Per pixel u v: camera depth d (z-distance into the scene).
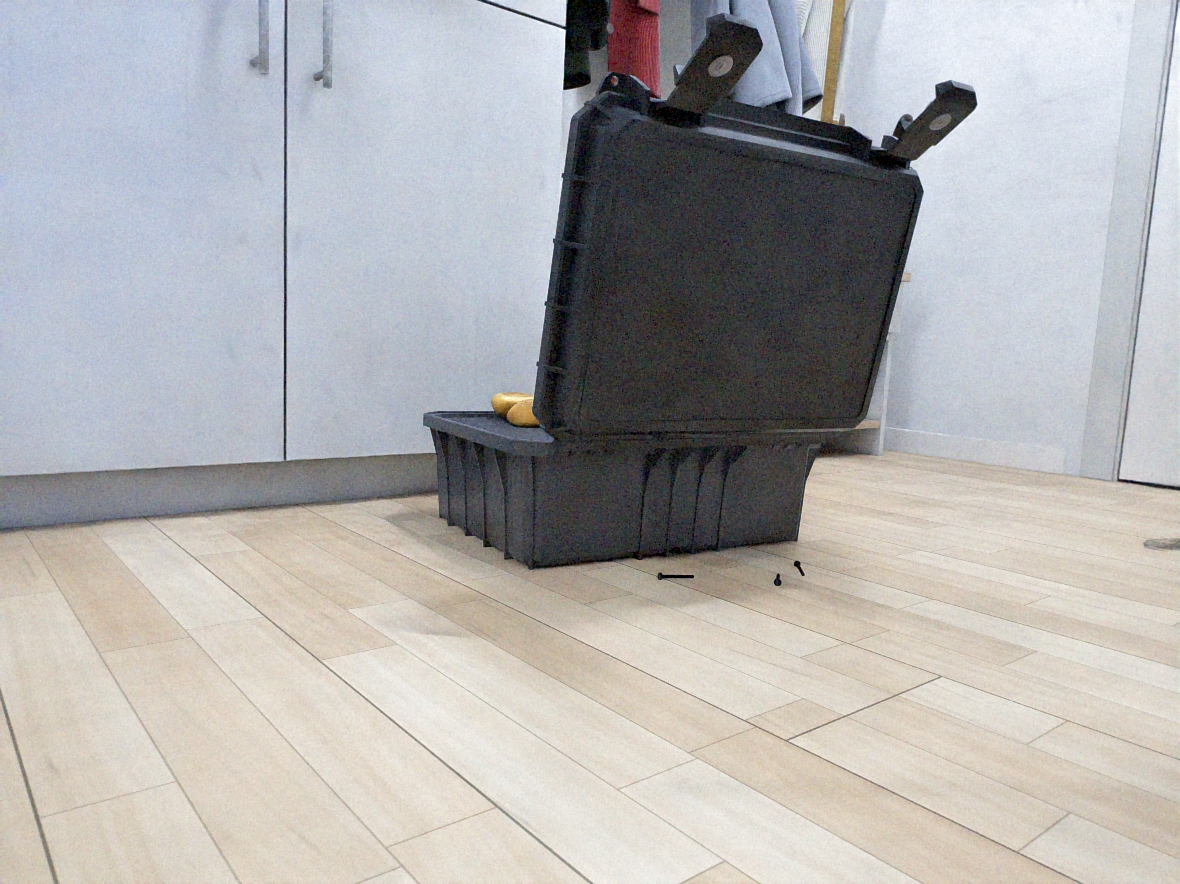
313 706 0.597
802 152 0.891
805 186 0.908
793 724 0.604
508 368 1.416
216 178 1.098
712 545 1.096
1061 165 1.975
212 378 1.125
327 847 0.436
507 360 1.412
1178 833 0.486
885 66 2.308
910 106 2.257
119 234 1.037
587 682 0.660
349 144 1.201
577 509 0.981
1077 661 0.757
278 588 0.859
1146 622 0.881
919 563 1.085
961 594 0.953
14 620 0.736
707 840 0.458
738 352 0.939
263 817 0.460
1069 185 1.964
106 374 1.047
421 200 1.280
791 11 1.840
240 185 1.117
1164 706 0.666
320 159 1.178
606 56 1.905
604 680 0.666
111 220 1.030
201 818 0.456
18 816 0.450
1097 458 1.932
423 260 1.294
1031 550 1.188
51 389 1.013
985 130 2.107
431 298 1.311
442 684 0.644
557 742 0.560
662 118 0.807
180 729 0.554
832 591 0.941
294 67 1.141
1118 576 1.066
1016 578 1.033
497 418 1.235
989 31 2.089
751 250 0.901
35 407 1.005
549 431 0.892
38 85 0.968
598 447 0.933
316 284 1.196
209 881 0.405
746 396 0.966
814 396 1.019
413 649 0.712
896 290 1.023
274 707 0.592
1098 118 1.911
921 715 0.629
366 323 1.250
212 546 1.007
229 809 0.466
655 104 0.796
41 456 1.015
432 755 0.536
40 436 1.012
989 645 0.788
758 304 0.930
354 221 1.219
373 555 1.001
